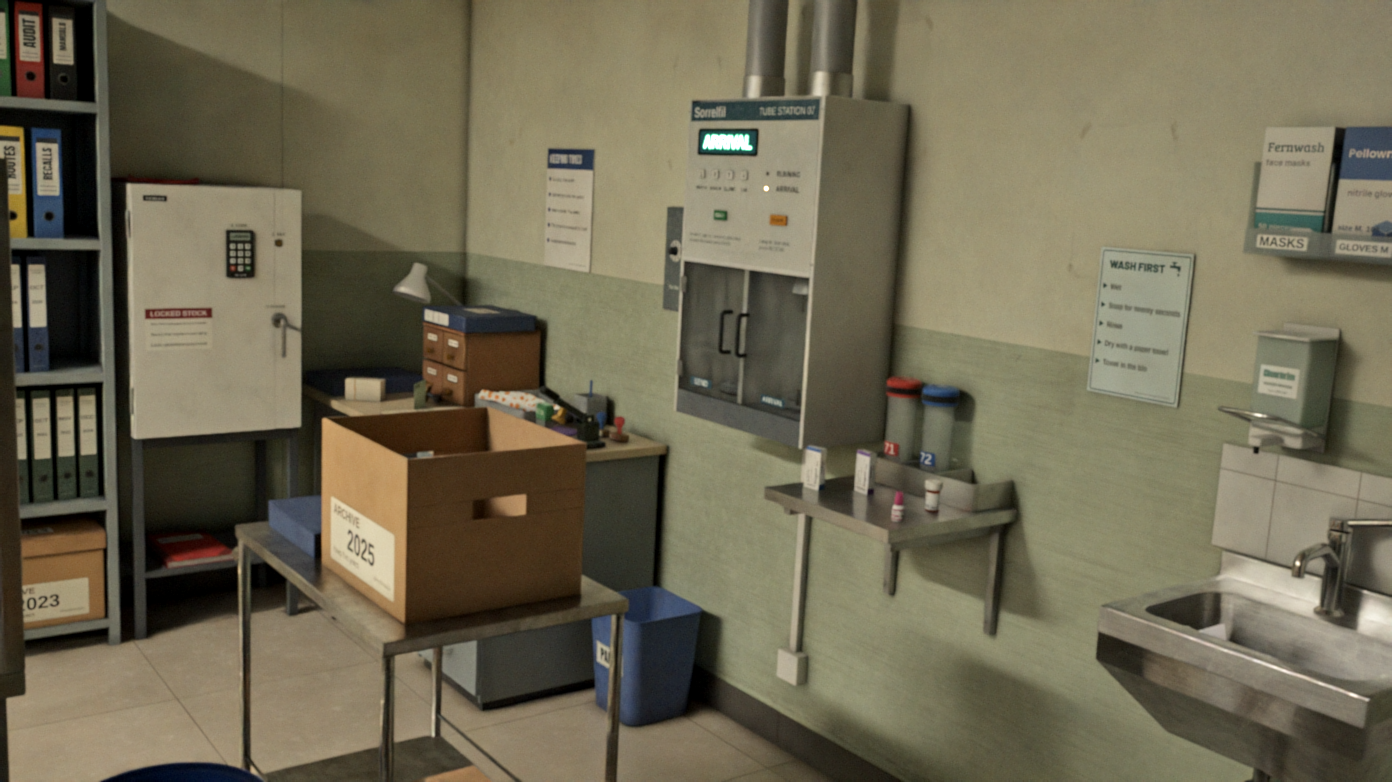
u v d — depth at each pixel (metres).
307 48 4.442
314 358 4.634
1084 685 2.694
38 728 3.410
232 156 4.350
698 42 3.656
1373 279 2.167
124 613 4.291
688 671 3.678
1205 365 2.428
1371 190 2.072
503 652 3.660
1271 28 2.288
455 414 2.476
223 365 4.050
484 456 2.109
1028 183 2.740
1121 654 2.166
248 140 4.373
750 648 3.613
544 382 4.481
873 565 3.191
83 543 3.910
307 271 4.568
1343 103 2.192
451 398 4.358
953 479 2.792
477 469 2.105
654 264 3.895
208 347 4.013
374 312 4.742
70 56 3.725
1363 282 2.181
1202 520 2.451
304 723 3.524
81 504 3.885
